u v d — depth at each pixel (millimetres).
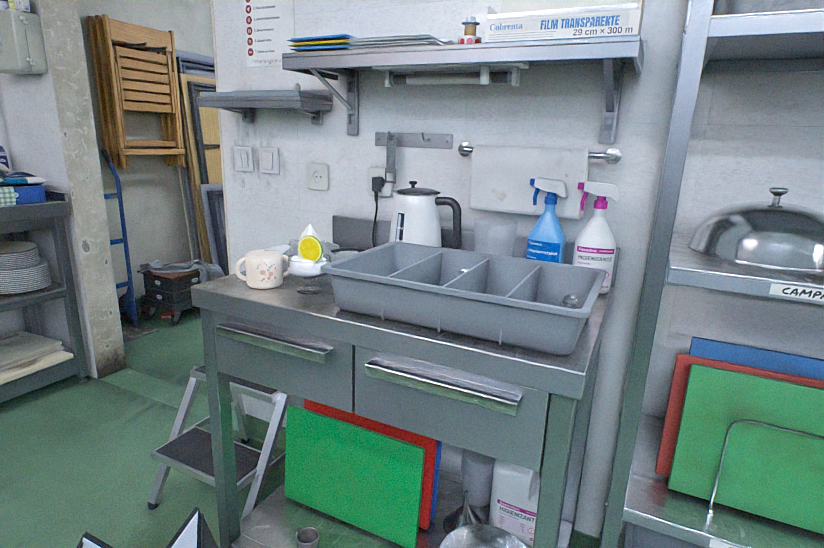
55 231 2269
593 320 1021
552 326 819
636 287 1280
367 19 1442
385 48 1164
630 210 1245
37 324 2602
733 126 1111
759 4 767
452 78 1207
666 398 1309
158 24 3302
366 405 1011
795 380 938
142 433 2093
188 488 1780
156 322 3312
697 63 767
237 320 1124
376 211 1534
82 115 2274
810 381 927
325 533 1382
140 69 3074
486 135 1364
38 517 1624
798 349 1152
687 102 784
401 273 1013
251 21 1621
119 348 2609
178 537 1187
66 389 2423
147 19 3229
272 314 1054
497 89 1323
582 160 1192
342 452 1382
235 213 1850
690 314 1238
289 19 1556
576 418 1374
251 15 1616
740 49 961
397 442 1295
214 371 1201
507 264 1137
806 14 697
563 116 1265
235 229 1868
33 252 2256
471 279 1052
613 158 1198
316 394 1067
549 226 1222
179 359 2785
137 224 3378
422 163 1468
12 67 2077
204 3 3595
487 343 884
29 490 1743
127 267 3117
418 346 908
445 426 936
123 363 2642
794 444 919
